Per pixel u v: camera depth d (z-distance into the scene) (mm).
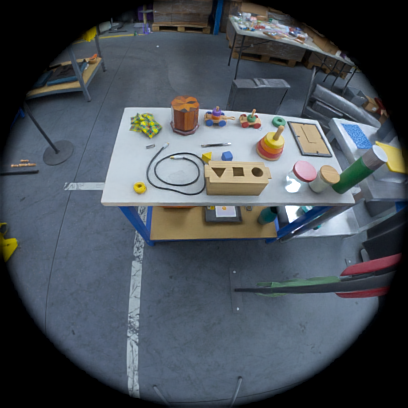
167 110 848
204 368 1058
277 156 747
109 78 2329
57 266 1241
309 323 1229
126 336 1100
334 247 1521
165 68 2538
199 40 3146
